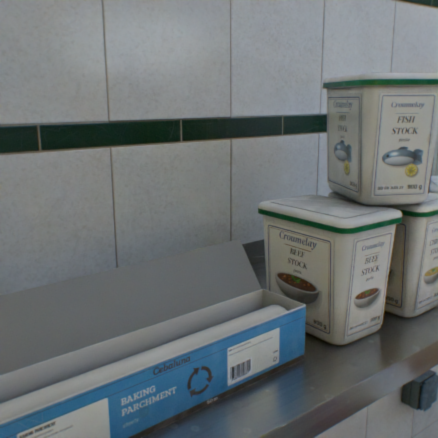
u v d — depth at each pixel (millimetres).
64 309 447
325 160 928
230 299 545
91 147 649
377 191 581
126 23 647
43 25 586
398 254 627
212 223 793
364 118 565
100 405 387
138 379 406
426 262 626
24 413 349
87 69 627
